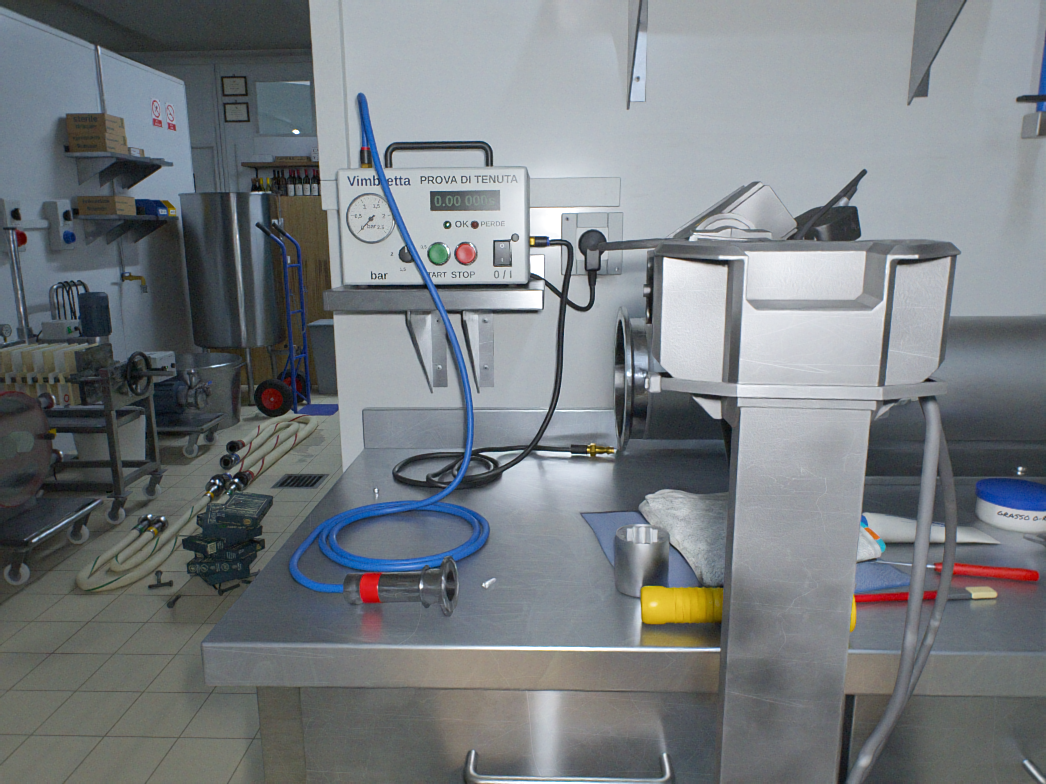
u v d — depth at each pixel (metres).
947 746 0.629
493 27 1.054
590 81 1.063
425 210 0.937
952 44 1.036
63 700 1.983
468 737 0.644
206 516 2.610
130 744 1.810
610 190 1.071
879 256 0.241
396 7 1.053
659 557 0.678
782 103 1.060
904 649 0.307
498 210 0.933
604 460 1.093
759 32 1.042
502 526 0.854
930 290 0.253
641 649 0.606
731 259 0.241
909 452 1.116
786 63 1.049
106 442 3.597
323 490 3.566
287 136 8.198
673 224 1.099
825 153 1.071
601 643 0.612
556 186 1.073
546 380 1.153
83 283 4.160
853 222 0.631
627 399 0.894
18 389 3.119
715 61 1.052
